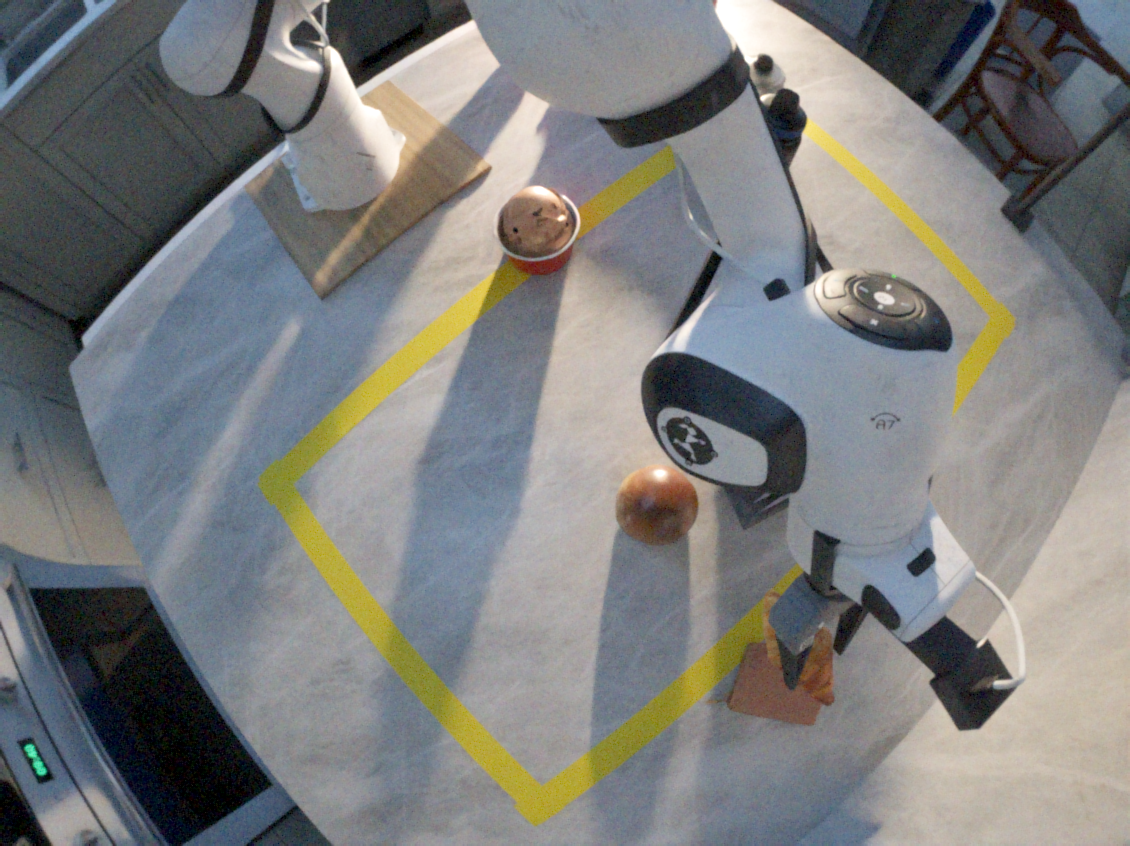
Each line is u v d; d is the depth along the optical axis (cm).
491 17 19.3
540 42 19.1
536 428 63.0
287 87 47.1
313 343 66.3
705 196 32.4
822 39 79.6
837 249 68.1
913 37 145.9
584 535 60.0
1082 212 165.5
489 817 52.1
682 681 55.8
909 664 54.9
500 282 67.5
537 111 74.7
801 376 23.8
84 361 67.4
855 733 53.2
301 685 56.0
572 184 71.0
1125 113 41.1
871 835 42.1
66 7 94.4
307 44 49.2
